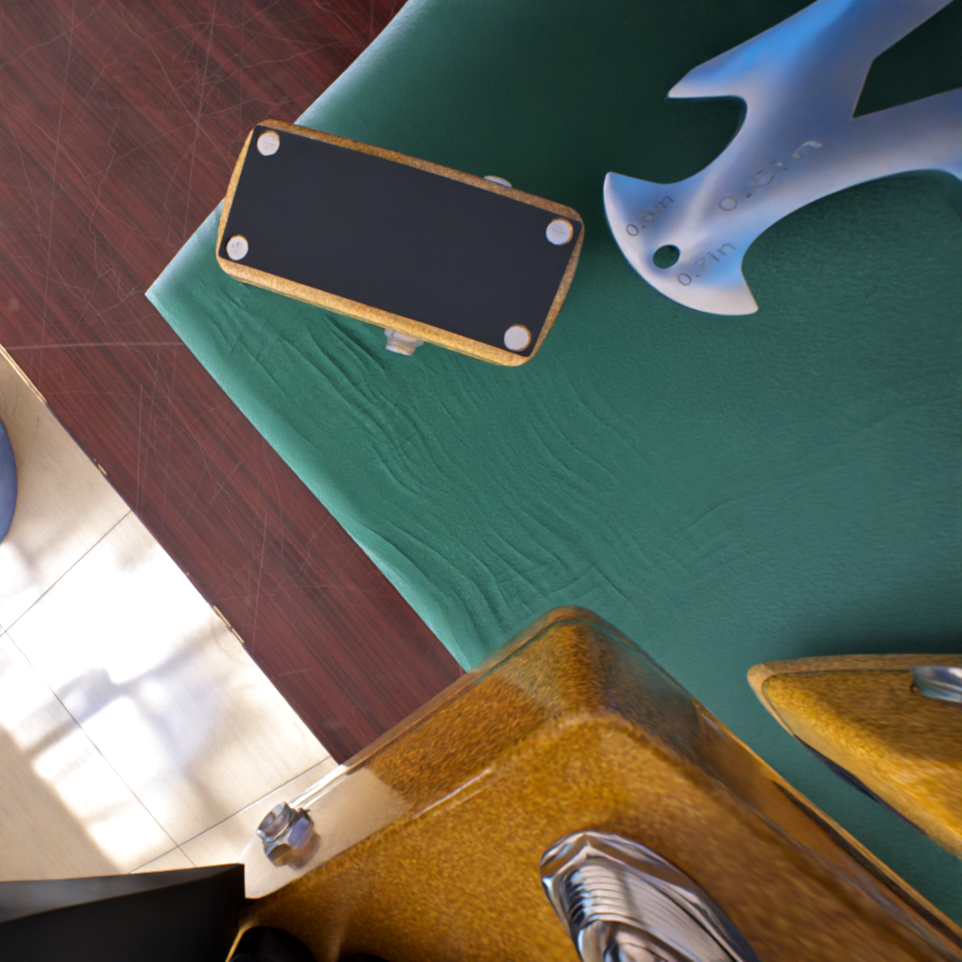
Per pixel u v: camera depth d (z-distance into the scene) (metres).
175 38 0.201
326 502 0.210
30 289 0.235
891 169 0.142
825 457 0.163
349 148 0.141
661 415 0.173
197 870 0.087
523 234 0.134
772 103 0.144
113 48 0.208
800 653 0.172
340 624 0.217
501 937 0.072
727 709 0.180
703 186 0.148
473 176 0.135
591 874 0.062
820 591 0.168
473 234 0.137
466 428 0.192
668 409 0.172
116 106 0.212
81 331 0.231
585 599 0.188
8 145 0.228
